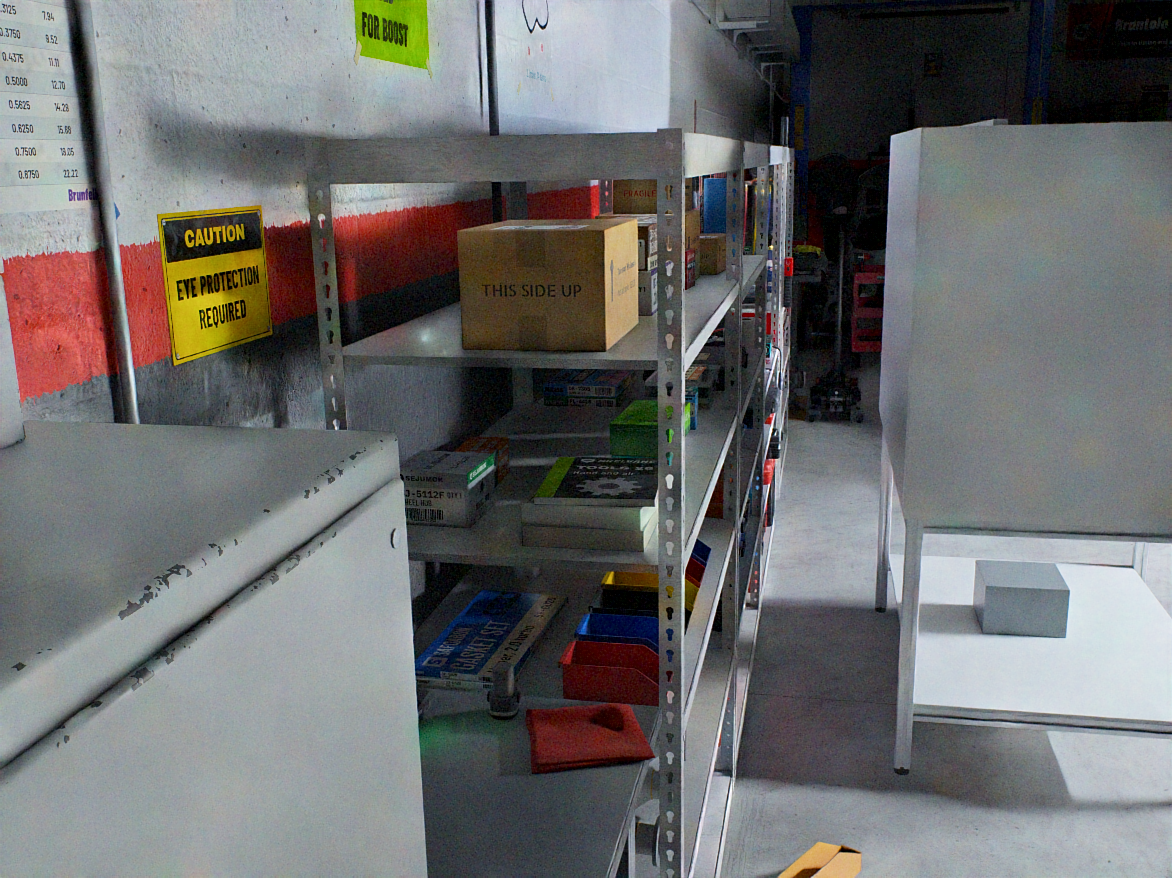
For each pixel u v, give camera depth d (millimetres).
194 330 1663
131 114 1500
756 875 2930
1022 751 3509
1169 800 3230
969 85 20207
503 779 1690
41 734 304
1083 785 3315
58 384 1374
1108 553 5215
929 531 3196
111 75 1456
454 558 1967
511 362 1860
